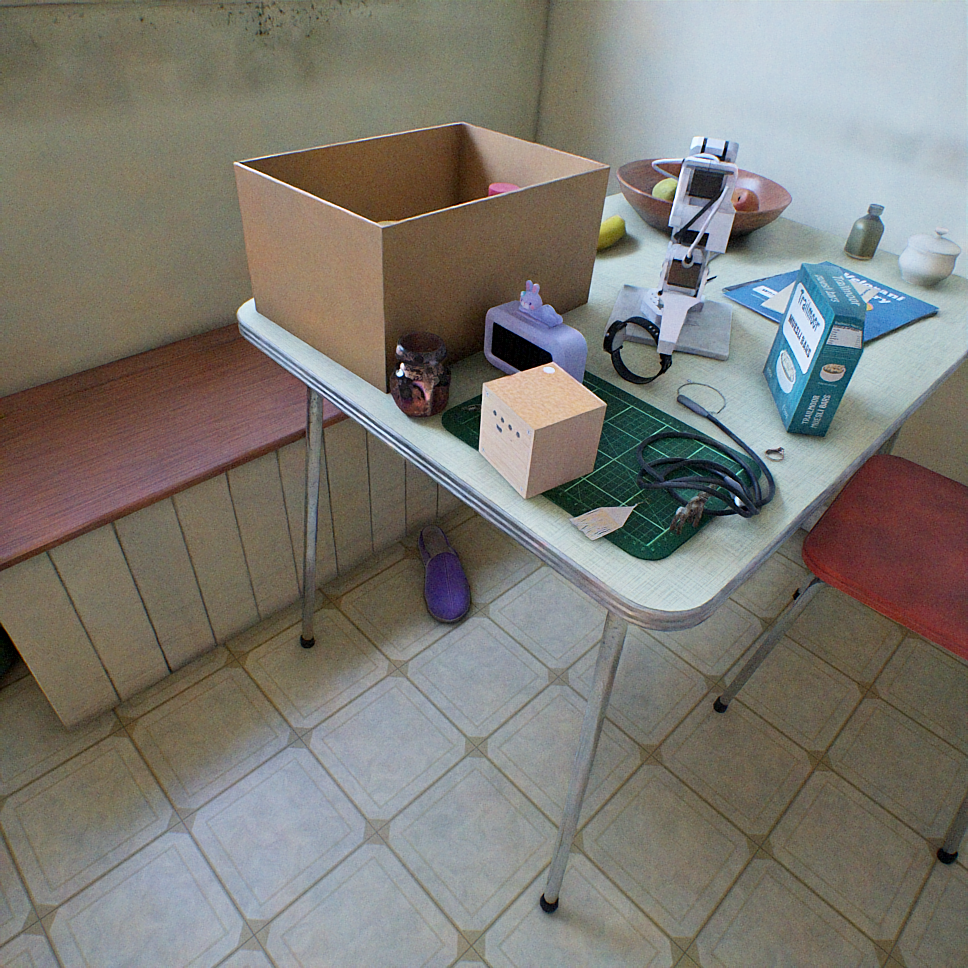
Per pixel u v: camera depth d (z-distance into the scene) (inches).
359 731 50.16
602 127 68.43
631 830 45.79
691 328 37.81
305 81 53.96
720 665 56.61
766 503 26.62
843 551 42.27
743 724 52.48
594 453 27.10
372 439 55.46
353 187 37.56
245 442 46.81
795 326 31.63
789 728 52.41
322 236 29.67
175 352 55.32
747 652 57.79
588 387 32.96
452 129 40.55
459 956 39.51
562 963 39.54
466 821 45.62
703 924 41.54
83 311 50.98
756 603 62.09
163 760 47.44
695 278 26.14
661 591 23.34
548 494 26.72
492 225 31.17
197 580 49.91
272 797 46.01
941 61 46.83
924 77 47.94
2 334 47.82
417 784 47.38
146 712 50.15
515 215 31.97
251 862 42.74
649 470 27.44
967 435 55.84
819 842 45.77
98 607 44.79
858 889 43.52
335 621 57.70
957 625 38.19
